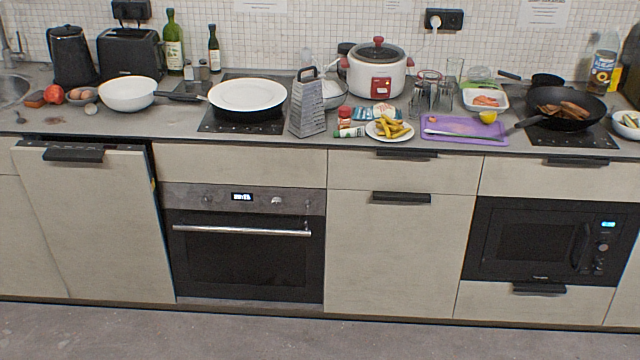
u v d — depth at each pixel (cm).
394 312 235.3
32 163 195.2
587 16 225.8
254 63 244.2
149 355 230.7
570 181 197.9
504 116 211.7
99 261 225.7
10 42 244.7
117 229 213.5
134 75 225.9
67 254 224.1
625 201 201.0
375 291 229.7
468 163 196.3
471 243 214.3
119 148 193.1
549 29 229.5
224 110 199.5
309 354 232.7
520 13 226.5
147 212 207.0
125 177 196.9
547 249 215.9
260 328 243.8
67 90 221.4
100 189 201.1
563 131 201.7
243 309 248.1
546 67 237.9
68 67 218.4
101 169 195.2
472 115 212.0
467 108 214.9
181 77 236.7
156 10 234.1
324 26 234.0
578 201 201.9
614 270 217.5
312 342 237.9
